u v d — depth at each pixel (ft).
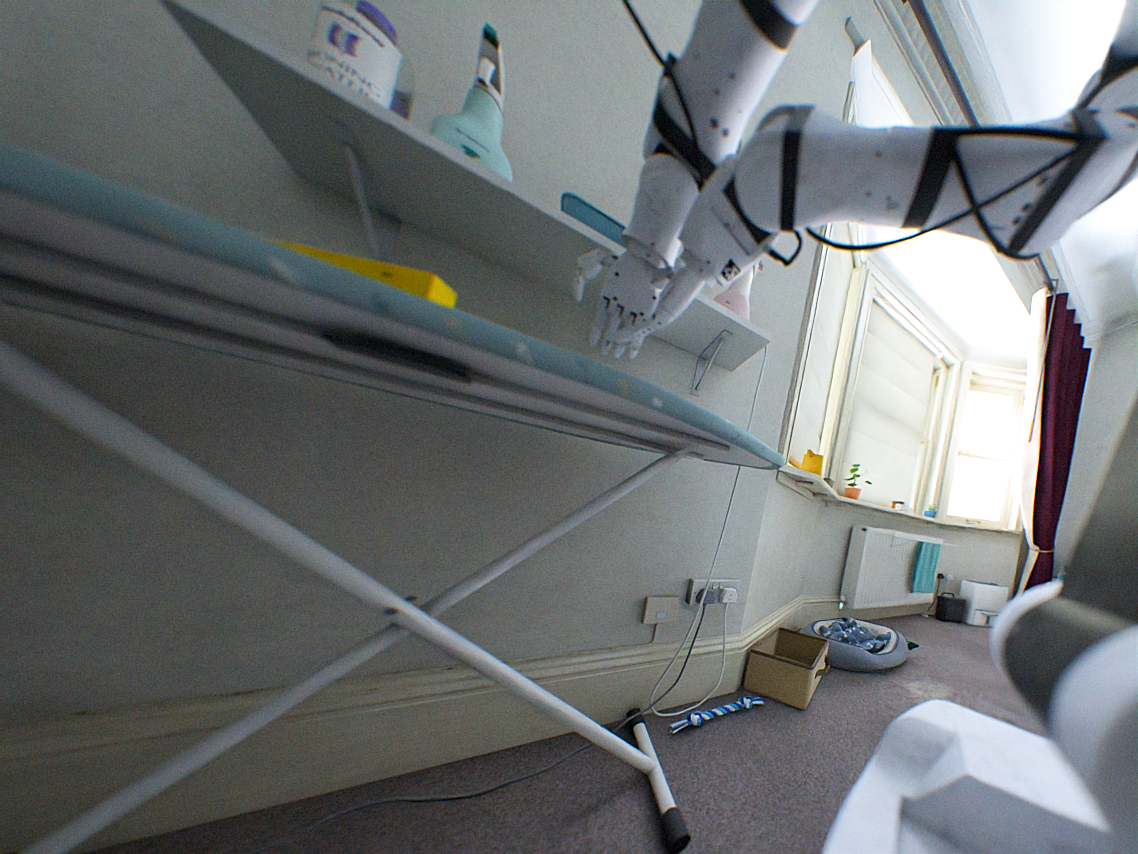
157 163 1.230
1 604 1.140
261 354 1.148
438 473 1.759
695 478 2.651
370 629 1.665
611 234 1.680
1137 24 1.048
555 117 1.912
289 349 1.160
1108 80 1.133
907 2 3.403
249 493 1.416
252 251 0.705
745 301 2.223
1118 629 0.472
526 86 1.825
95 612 1.240
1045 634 0.607
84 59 1.138
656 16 2.175
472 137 1.448
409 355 1.076
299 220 1.427
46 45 1.100
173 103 1.238
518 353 0.993
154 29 1.204
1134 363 7.229
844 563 5.888
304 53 1.396
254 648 1.461
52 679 1.204
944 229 1.133
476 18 1.686
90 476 1.211
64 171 0.586
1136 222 5.363
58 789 1.195
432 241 1.667
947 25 3.559
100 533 1.231
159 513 1.298
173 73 1.233
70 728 1.217
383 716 1.673
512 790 1.715
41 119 1.106
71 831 0.934
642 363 2.326
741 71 0.987
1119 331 7.519
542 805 1.650
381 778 1.689
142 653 1.304
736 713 2.662
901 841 0.902
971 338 7.414
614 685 2.351
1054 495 6.767
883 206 1.078
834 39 3.076
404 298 0.841
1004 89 4.020
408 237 1.618
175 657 1.348
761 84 1.034
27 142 1.097
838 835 0.840
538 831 1.518
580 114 1.981
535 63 1.838
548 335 1.989
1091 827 0.803
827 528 5.529
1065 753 0.445
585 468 2.174
